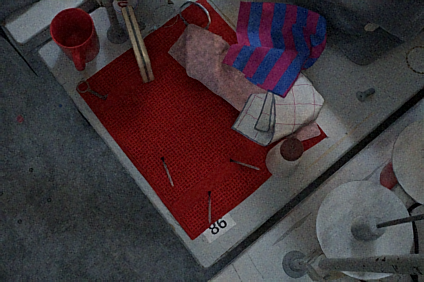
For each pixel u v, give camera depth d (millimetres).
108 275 1562
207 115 910
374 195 665
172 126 903
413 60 948
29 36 940
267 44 930
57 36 899
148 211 1618
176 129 902
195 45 906
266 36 941
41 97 1719
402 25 801
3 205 1617
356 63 940
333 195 664
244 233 856
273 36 937
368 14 802
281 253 838
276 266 832
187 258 1579
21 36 939
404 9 764
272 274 828
